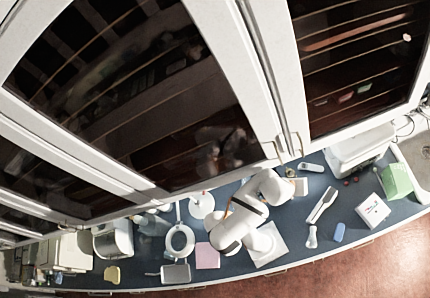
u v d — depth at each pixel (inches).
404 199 33.09
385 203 34.75
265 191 25.20
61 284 61.07
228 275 42.17
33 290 92.21
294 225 41.41
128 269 52.85
